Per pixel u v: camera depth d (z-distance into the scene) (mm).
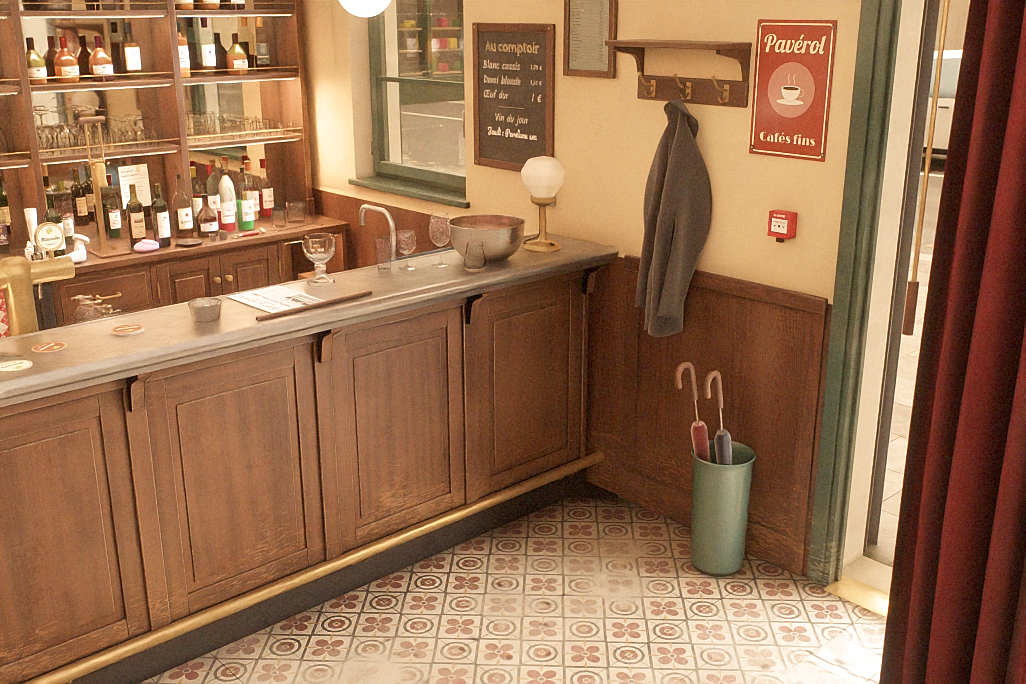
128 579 3193
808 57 3441
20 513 2925
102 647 3185
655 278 3861
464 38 4667
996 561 2118
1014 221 1976
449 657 3415
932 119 1983
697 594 3777
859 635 3531
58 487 2982
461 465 4054
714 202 3846
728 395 3983
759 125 3631
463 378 3953
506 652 3441
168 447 3186
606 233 4276
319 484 3608
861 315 3540
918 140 3655
